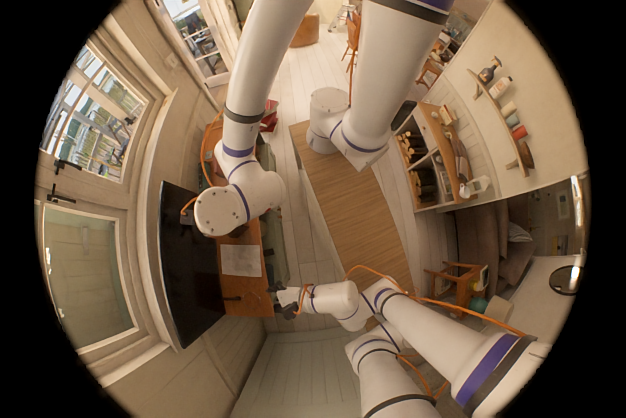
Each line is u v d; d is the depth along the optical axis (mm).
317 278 1336
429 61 987
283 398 425
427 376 778
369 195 727
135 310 238
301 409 339
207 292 478
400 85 189
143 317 254
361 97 266
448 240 1386
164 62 318
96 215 174
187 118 638
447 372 71
